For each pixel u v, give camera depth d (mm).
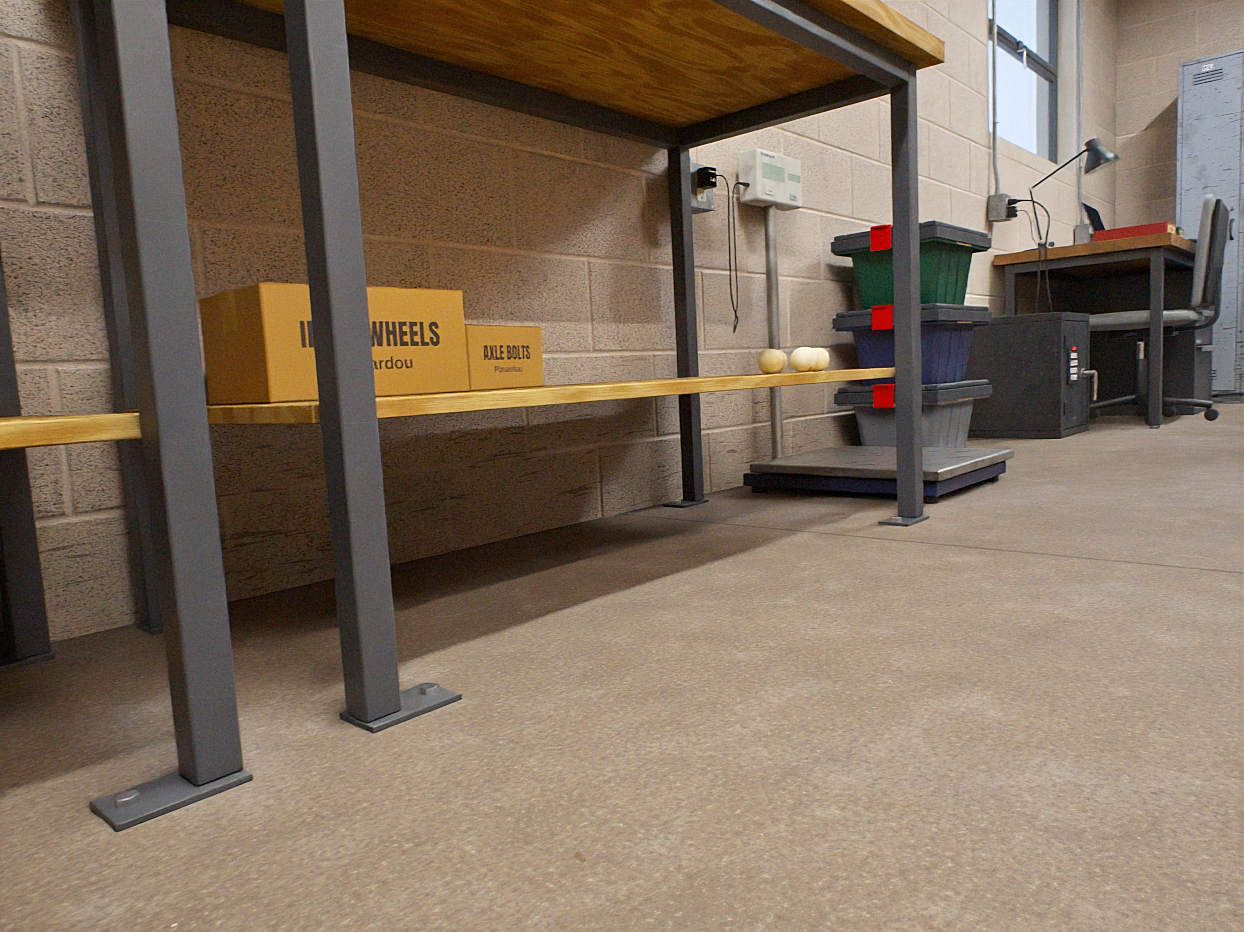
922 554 1376
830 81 1669
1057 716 735
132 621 1199
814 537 1558
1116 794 601
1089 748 673
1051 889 498
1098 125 4839
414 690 862
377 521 782
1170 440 2879
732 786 641
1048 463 2440
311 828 612
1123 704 753
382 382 1096
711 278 2176
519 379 1377
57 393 1126
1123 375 4056
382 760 717
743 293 2284
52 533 1124
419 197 1525
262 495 1332
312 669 962
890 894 501
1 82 1068
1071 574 1204
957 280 2558
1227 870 508
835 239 2535
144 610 1148
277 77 1327
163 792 666
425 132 1530
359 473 767
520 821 606
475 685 884
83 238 1140
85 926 511
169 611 668
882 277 2491
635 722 769
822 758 680
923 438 2467
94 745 780
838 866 532
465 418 1616
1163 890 492
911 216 1605
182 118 1226
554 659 954
